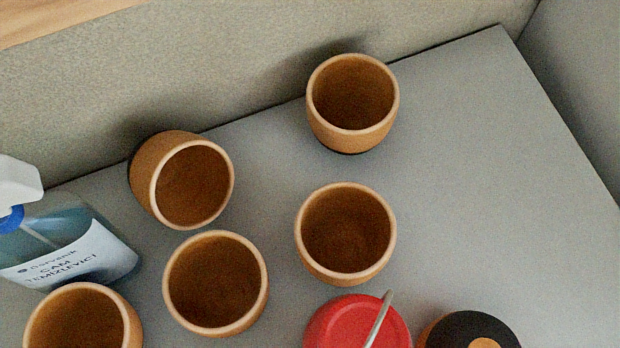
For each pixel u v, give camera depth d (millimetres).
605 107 626
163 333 557
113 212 602
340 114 628
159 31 466
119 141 591
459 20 638
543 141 620
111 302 539
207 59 524
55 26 138
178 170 609
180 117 595
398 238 585
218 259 559
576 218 589
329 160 617
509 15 673
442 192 602
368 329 336
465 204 596
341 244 577
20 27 134
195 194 595
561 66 673
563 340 546
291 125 633
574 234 583
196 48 503
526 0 657
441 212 594
